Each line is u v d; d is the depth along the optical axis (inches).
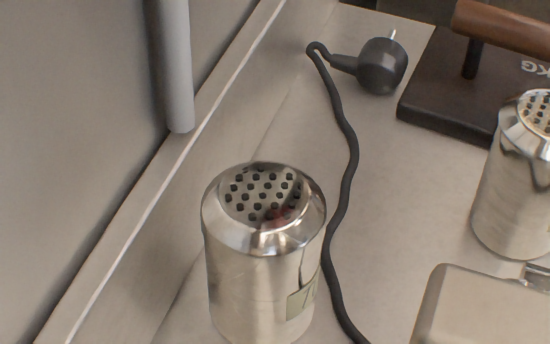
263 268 14.01
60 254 12.81
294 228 13.89
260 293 14.65
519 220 17.08
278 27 19.20
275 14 18.76
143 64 14.00
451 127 20.73
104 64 12.52
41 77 10.75
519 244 17.60
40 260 12.17
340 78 22.64
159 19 13.54
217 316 16.08
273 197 14.27
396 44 21.65
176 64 14.17
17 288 11.65
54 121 11.46
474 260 18.10
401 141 20.86
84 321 12.64
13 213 10.99
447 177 19.97
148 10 13.54
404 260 18.07
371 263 17.99
